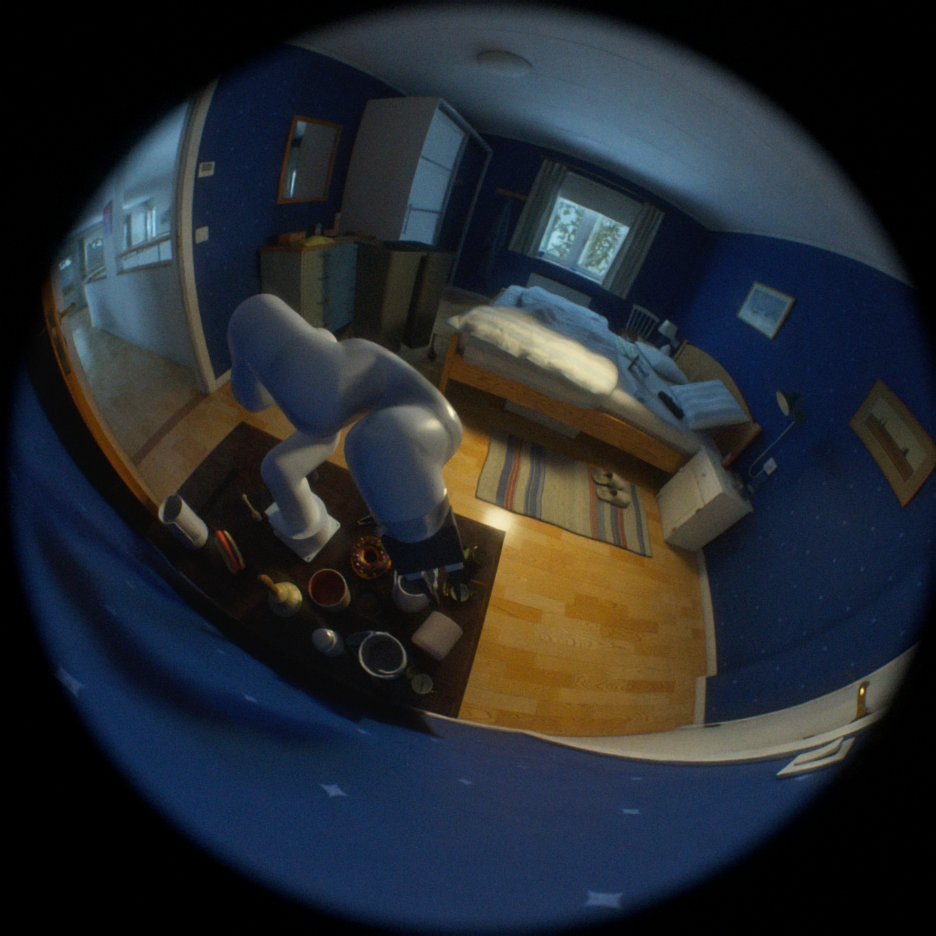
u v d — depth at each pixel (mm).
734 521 1357
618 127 956
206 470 611
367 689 446
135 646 87
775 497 1106
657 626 1227
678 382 2198
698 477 1478
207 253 812
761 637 846
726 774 121
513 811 130
